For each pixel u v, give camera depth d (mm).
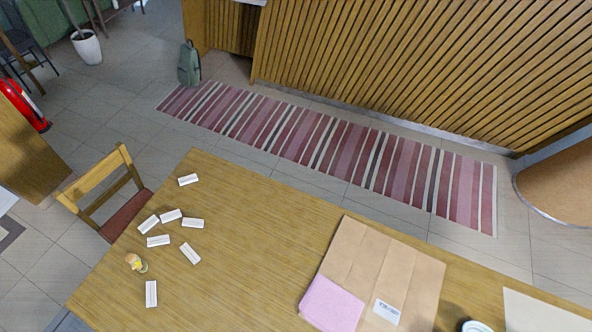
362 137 2069
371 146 2012
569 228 1569
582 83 1377
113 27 3402
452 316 696
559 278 1419
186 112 2364
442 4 1416
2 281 1595
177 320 731
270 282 773
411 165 1889
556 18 1253
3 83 1377
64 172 1849
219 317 729
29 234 1767
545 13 1259
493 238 1563
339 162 1944
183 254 837
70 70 2885
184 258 830
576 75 1365
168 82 2648
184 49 2284
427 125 1960
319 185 1847
